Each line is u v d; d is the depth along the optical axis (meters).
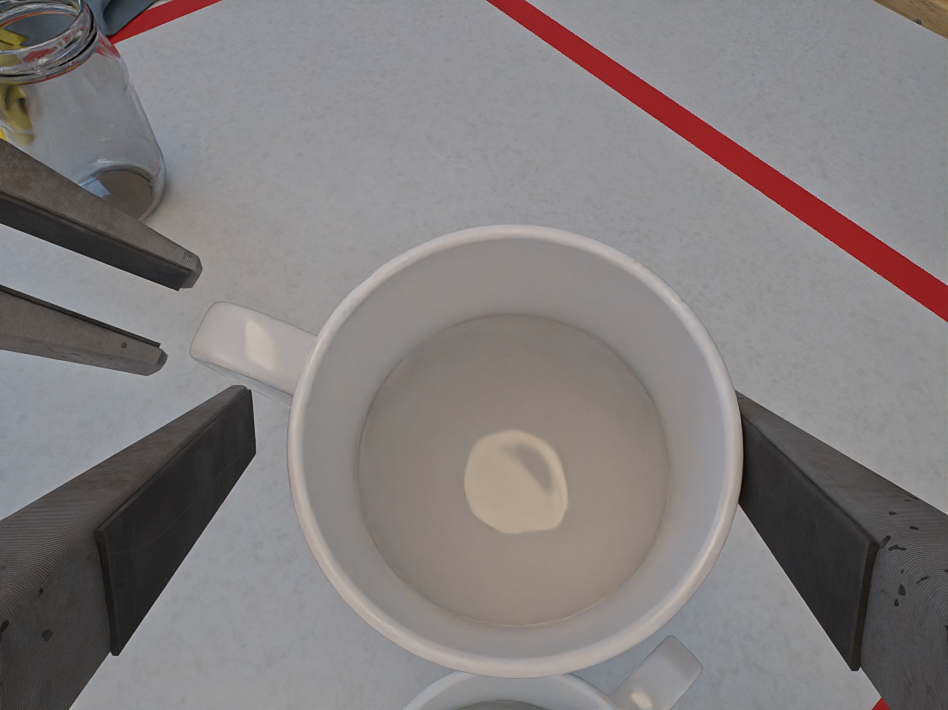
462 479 0.241
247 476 0.367
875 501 0.103
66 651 0.091
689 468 0.155
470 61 0.545
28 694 0.083
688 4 0.585
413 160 0.489
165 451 0.123
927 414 0.388
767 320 0.420
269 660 0.321
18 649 0.081
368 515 0.206
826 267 0.441
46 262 0.441
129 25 0.566
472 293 0.173
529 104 0.519
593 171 0.484
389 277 0.152
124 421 0.384
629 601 0.143
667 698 0.223
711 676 0.319
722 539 0.133
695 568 0.132
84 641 0.095
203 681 0.317
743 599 0.336
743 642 0.326
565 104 0.519
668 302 0.145
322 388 0.151
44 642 0.086
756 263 0.442
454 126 0.507
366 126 0.506
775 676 0.319
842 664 0.321
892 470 0.371
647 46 0.555
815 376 0.400
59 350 0.151
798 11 0.580
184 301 0.425
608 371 0.216
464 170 0.484
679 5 0.584
